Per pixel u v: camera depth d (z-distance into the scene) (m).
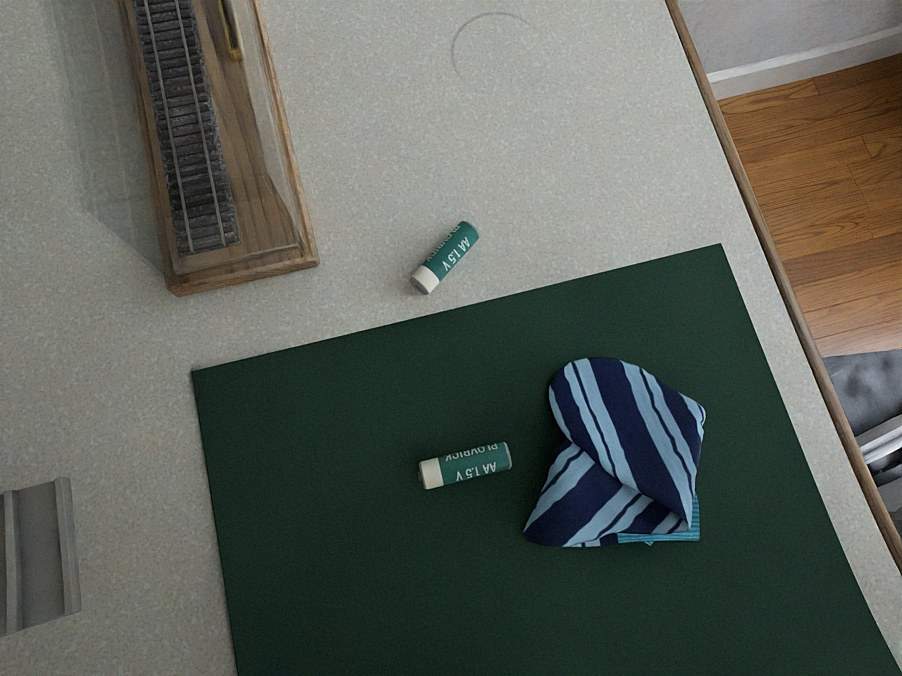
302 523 0.335
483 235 0.381
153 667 0.319
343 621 0.323
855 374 1.079
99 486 0.340
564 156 0.396
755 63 1.322
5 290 0.366
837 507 0.346
